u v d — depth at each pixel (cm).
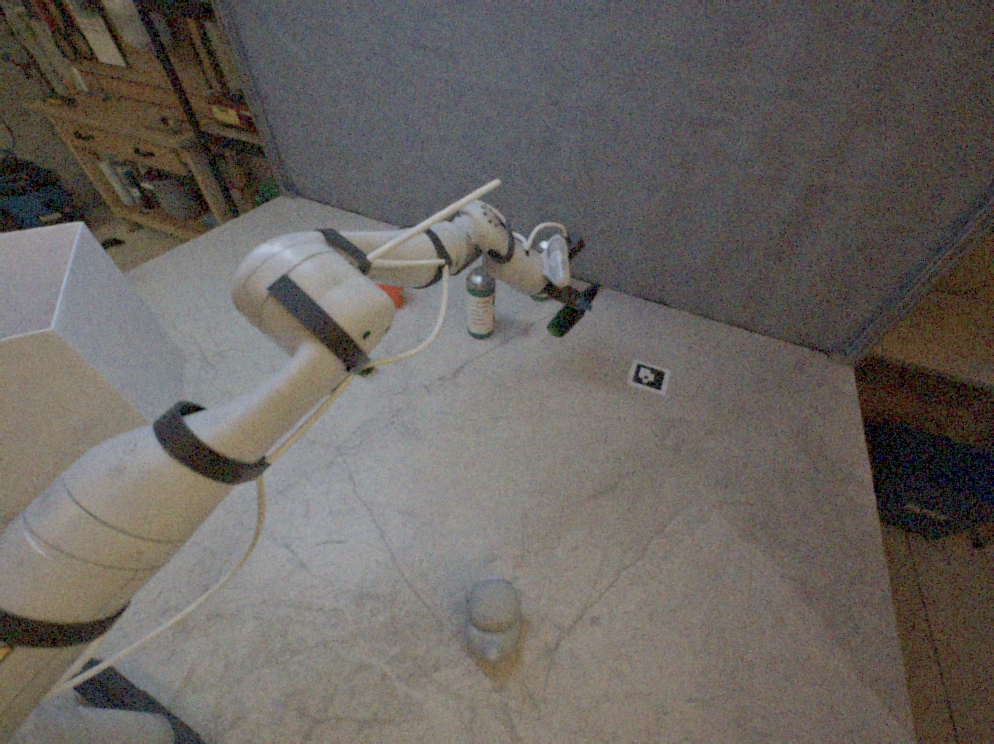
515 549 68.0
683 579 66.0
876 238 84.8
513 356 99.0
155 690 53.7
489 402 89.0
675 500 75.3
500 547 68.1
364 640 58.5
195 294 109.6
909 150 73.9
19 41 222.3
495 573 65.3
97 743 38.1
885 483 146.8
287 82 121.4
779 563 68.4
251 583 62.8
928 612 136.7
